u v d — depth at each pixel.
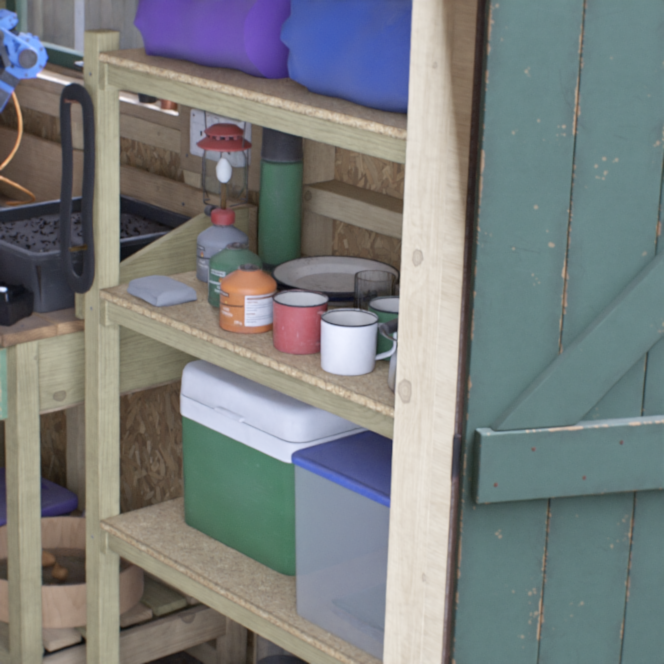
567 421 2.443
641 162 2.387
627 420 2.477
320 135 2.804
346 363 2.899
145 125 3.875
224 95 2.957
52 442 4.500
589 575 2.544
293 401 3.187
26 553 3.491
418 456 2.515
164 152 3.970
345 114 2.751
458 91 2.345
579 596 2.549
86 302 3.341
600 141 2.363
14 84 3.942
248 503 3.266
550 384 2.420
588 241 2.398
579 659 2.579
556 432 2.440
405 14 2.679
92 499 3.437
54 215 3.767
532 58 2.305
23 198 4.231
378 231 3.404
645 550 2.557
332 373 2.914
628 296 2.414
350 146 2.759
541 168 2.351
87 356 3.368
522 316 2.403
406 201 2.448
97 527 3.440
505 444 2.425
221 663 3.922
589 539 2.527
